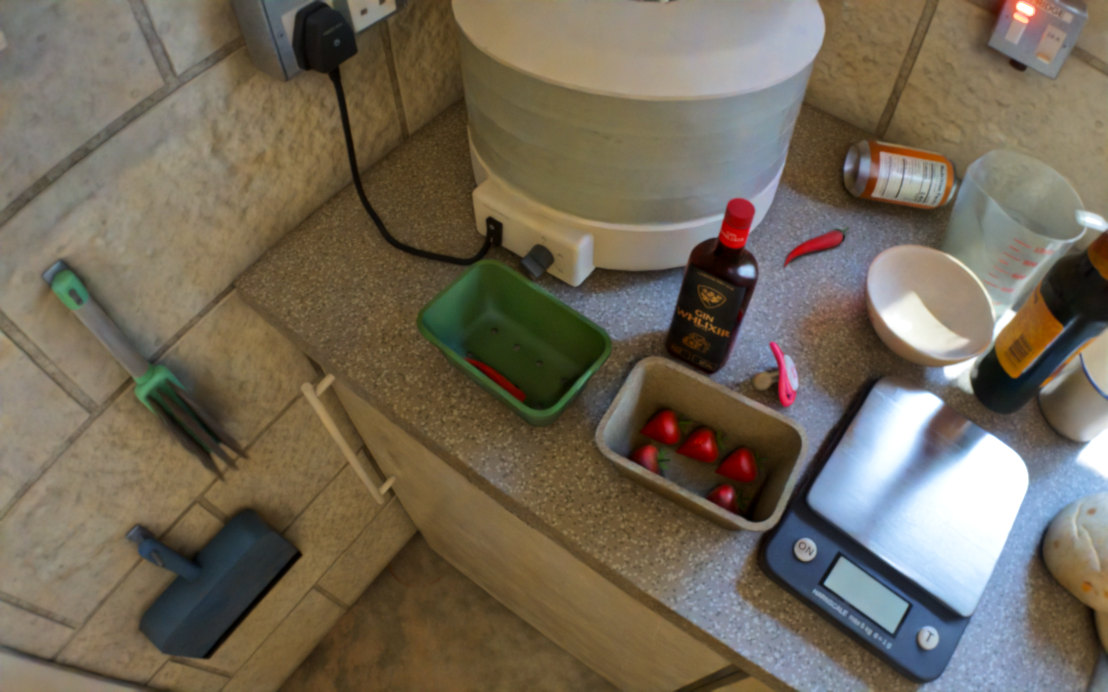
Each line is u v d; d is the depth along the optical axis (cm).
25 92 35.9
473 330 58.8
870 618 43.0
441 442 53.3
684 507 49.3
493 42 46.5
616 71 43.7
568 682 123.5
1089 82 53.1
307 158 63.2
